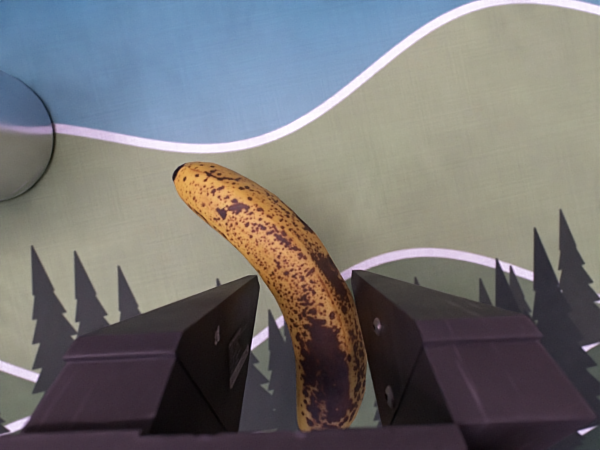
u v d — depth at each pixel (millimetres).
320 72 216
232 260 217
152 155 213
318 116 217
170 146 214
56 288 213
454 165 221
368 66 217
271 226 134
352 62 217
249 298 129
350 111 217
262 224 134
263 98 215
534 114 222
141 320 72
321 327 129
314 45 215
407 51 218
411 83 218
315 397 131
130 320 73
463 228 222
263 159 216
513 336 56
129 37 211
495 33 220
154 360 58
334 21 215
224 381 87
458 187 221
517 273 224
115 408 51
